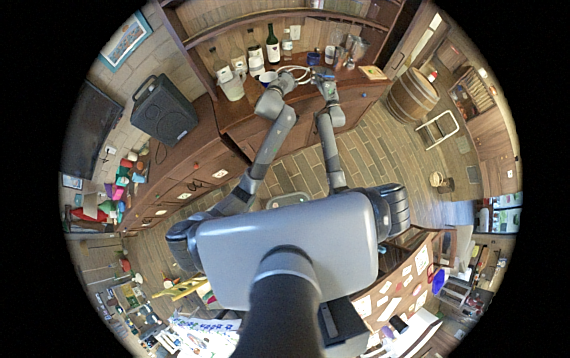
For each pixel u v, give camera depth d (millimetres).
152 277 1171
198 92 623
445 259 808
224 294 136
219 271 142
